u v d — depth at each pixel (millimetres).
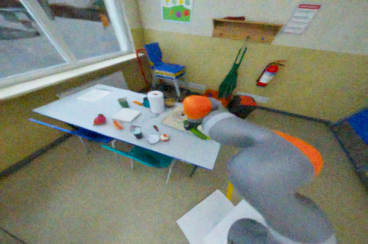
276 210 241
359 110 1858
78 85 1501
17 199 1131
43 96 1283
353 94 1810
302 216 249
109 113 1122
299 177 238
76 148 1566
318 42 1502
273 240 309
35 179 1266
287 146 277
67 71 1399
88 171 1362
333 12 1291
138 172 1390
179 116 1144
